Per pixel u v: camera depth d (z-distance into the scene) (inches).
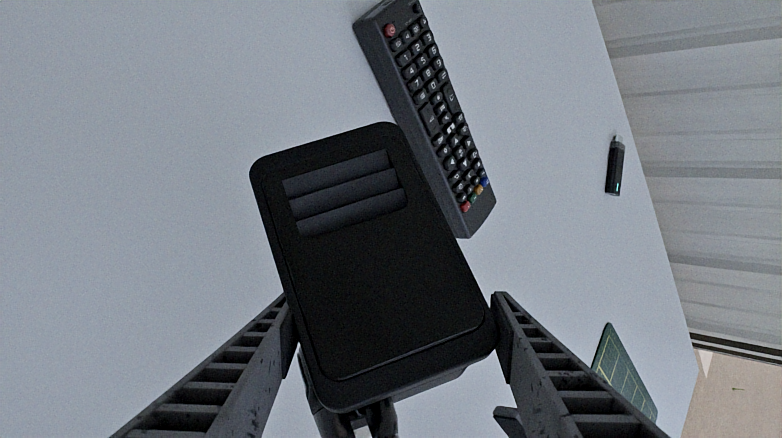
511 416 7.36
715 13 24.01
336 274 6.02
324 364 5.54
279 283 11.35
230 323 10.57
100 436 8.91
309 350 5.65
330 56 11.90
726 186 30.36
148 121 9.14
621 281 25.72
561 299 21.10
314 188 6.73
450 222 14.84
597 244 23.28
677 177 31.78
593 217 22.76
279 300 6.07
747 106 26.70
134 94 8.93
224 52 10.06
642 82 28.87
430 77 13.18
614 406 4.00
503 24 16.77
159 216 9.40
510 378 5.42
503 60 16.91
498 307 5.98
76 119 8.32
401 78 12.44
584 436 3.73
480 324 5.76
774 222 31.44
